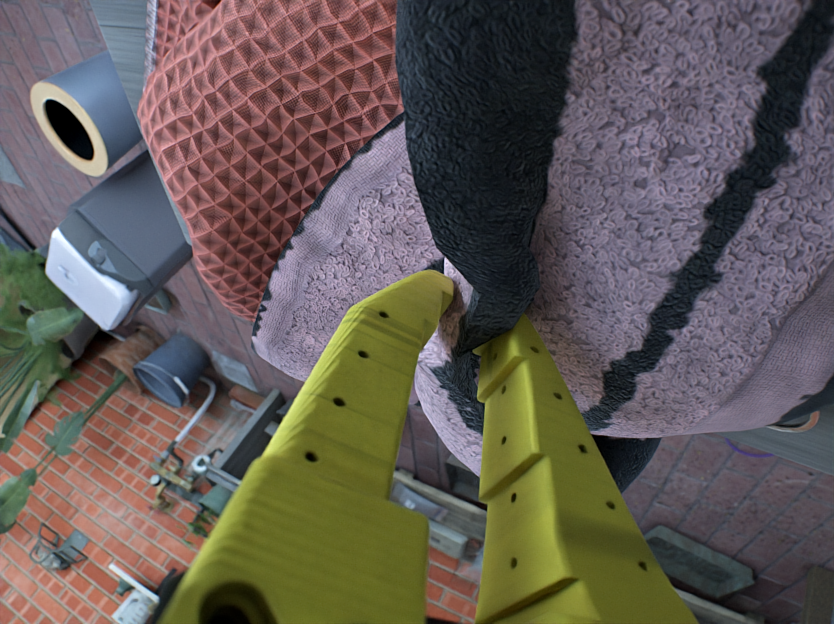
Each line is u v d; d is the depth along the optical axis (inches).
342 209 4.88
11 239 114.77
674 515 68.70
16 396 111.37
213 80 4.88
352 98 4.81
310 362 6.61
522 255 3.77
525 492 3.37
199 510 95.86
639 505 70.83
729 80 2.74
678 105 2.93
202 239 5.82
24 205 99.52
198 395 111.80
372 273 5.18
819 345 3.64
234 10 4.50
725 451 56.02
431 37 2.88
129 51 7.60
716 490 61.19
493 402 4.12
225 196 5.58
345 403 2.98
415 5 2.83
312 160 5.43
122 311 57.56
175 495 97.83
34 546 86.00
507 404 3.90
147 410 109.97
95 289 56.03
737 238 3.26
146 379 103.48
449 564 88.14
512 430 3.68
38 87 46.15
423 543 2.11
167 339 108.97
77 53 59.96
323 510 2.03
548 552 2.92
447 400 4.78
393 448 2.91
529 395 3.67
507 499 3.54
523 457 3.42
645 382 4.21
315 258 5.29
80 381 115.46
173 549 91.29
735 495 60.19
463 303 4.15
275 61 4.61
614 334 4.07
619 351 4.14
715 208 3.21
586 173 3.48
